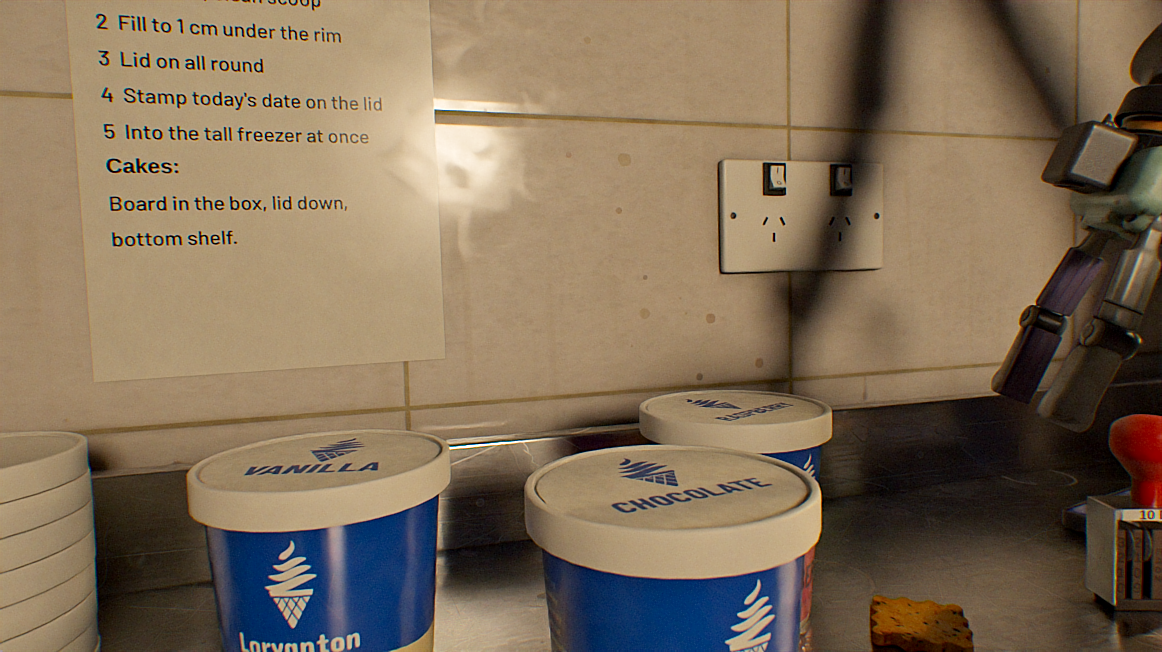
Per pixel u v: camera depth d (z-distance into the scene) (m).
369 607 0.251
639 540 0.191
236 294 0.441
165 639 0.351
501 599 0.386
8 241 0.405
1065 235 0.640
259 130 0.441
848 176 0.553
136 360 0.426
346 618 0.247
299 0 0.444
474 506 0.460
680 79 0.523
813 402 0.376
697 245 0.533
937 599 0.375
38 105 0.406
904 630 0.330
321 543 0.241
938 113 0.593
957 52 0.596
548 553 0.222
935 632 0.328
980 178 0.609
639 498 0.222
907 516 0.501
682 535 0.190
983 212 0.611
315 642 0.244
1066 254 0.330
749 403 0.378
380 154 0.463
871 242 0.568
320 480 0.250
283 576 0.240
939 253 0.600
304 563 0.240
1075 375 0.287
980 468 0.582
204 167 0.433
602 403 0.516
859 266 0.566
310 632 0.243
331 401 0.461
